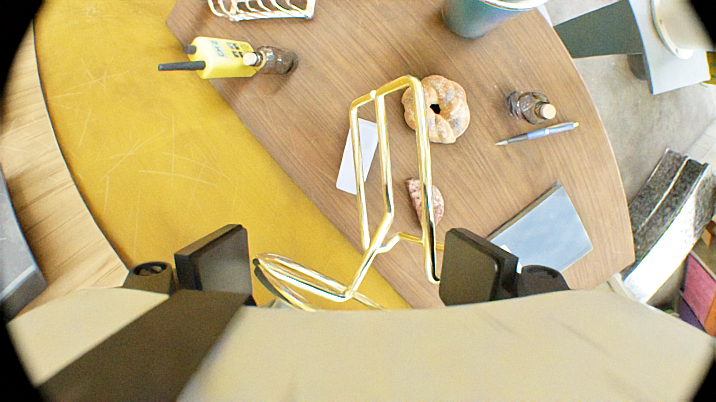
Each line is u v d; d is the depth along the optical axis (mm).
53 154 111
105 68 197
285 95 364
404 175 382
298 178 422
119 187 181
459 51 289
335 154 390
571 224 332
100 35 193
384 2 278
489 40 272
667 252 680
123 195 182
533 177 336
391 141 364
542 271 57
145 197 204
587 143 291
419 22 282
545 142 310
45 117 104
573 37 395
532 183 340
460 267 83
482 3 135
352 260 436
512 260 61
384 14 286
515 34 258
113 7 222
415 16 280
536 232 353
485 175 354
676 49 136
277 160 416
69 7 130
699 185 500
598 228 338
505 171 344
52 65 117
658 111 707
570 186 325
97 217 149
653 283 764
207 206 267
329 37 314
